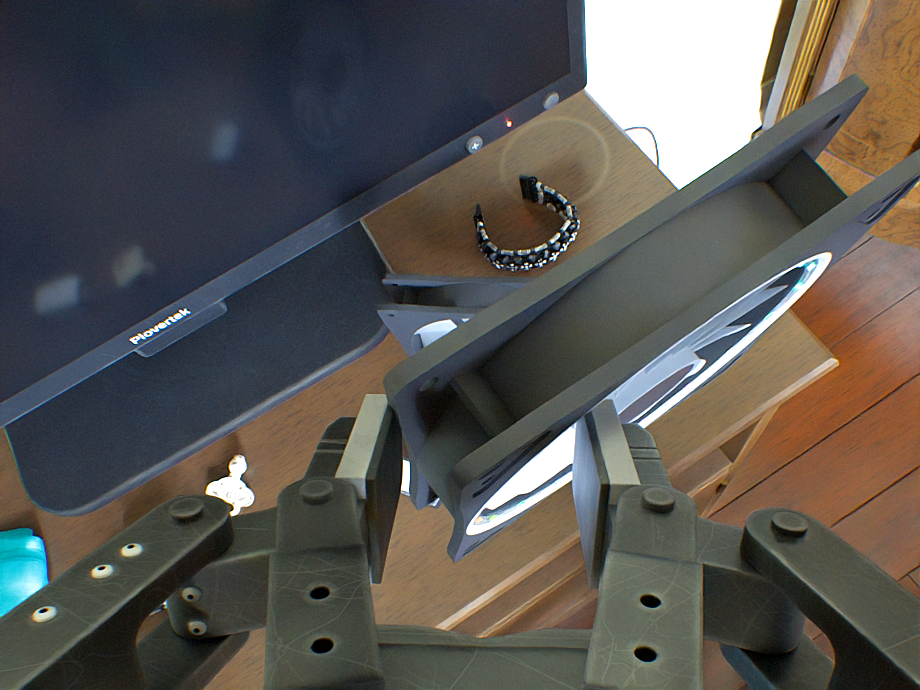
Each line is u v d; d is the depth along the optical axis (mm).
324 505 114
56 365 533
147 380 599
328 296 594
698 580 92
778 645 113
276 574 92
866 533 1170
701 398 535
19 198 409
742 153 151
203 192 467
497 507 218
